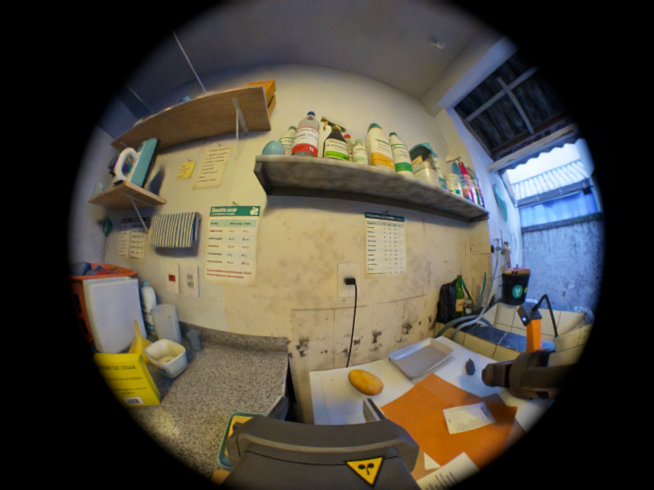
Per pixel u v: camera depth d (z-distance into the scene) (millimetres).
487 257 567
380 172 369
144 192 211
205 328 334
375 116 615
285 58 492
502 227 730
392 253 525
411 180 394
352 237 501
